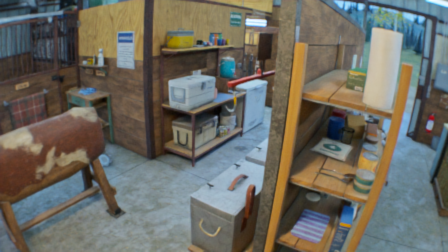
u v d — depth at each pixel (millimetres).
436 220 2531
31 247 1894
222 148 4289
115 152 3912
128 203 2814
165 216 2683
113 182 3164
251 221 1580
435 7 3943
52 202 2596
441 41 4079
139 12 3095
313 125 1490
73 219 2413
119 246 2191
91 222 2427
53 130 1983
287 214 1410
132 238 2318
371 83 850
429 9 4064
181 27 3609
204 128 3823
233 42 4882
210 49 4337
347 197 984
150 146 3698
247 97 4605
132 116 3732
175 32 3233
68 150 2088
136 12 3122
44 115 3654
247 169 1782
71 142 2110
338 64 1736
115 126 4054
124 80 3609
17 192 1662
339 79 1327
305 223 1334
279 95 978
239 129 4620
